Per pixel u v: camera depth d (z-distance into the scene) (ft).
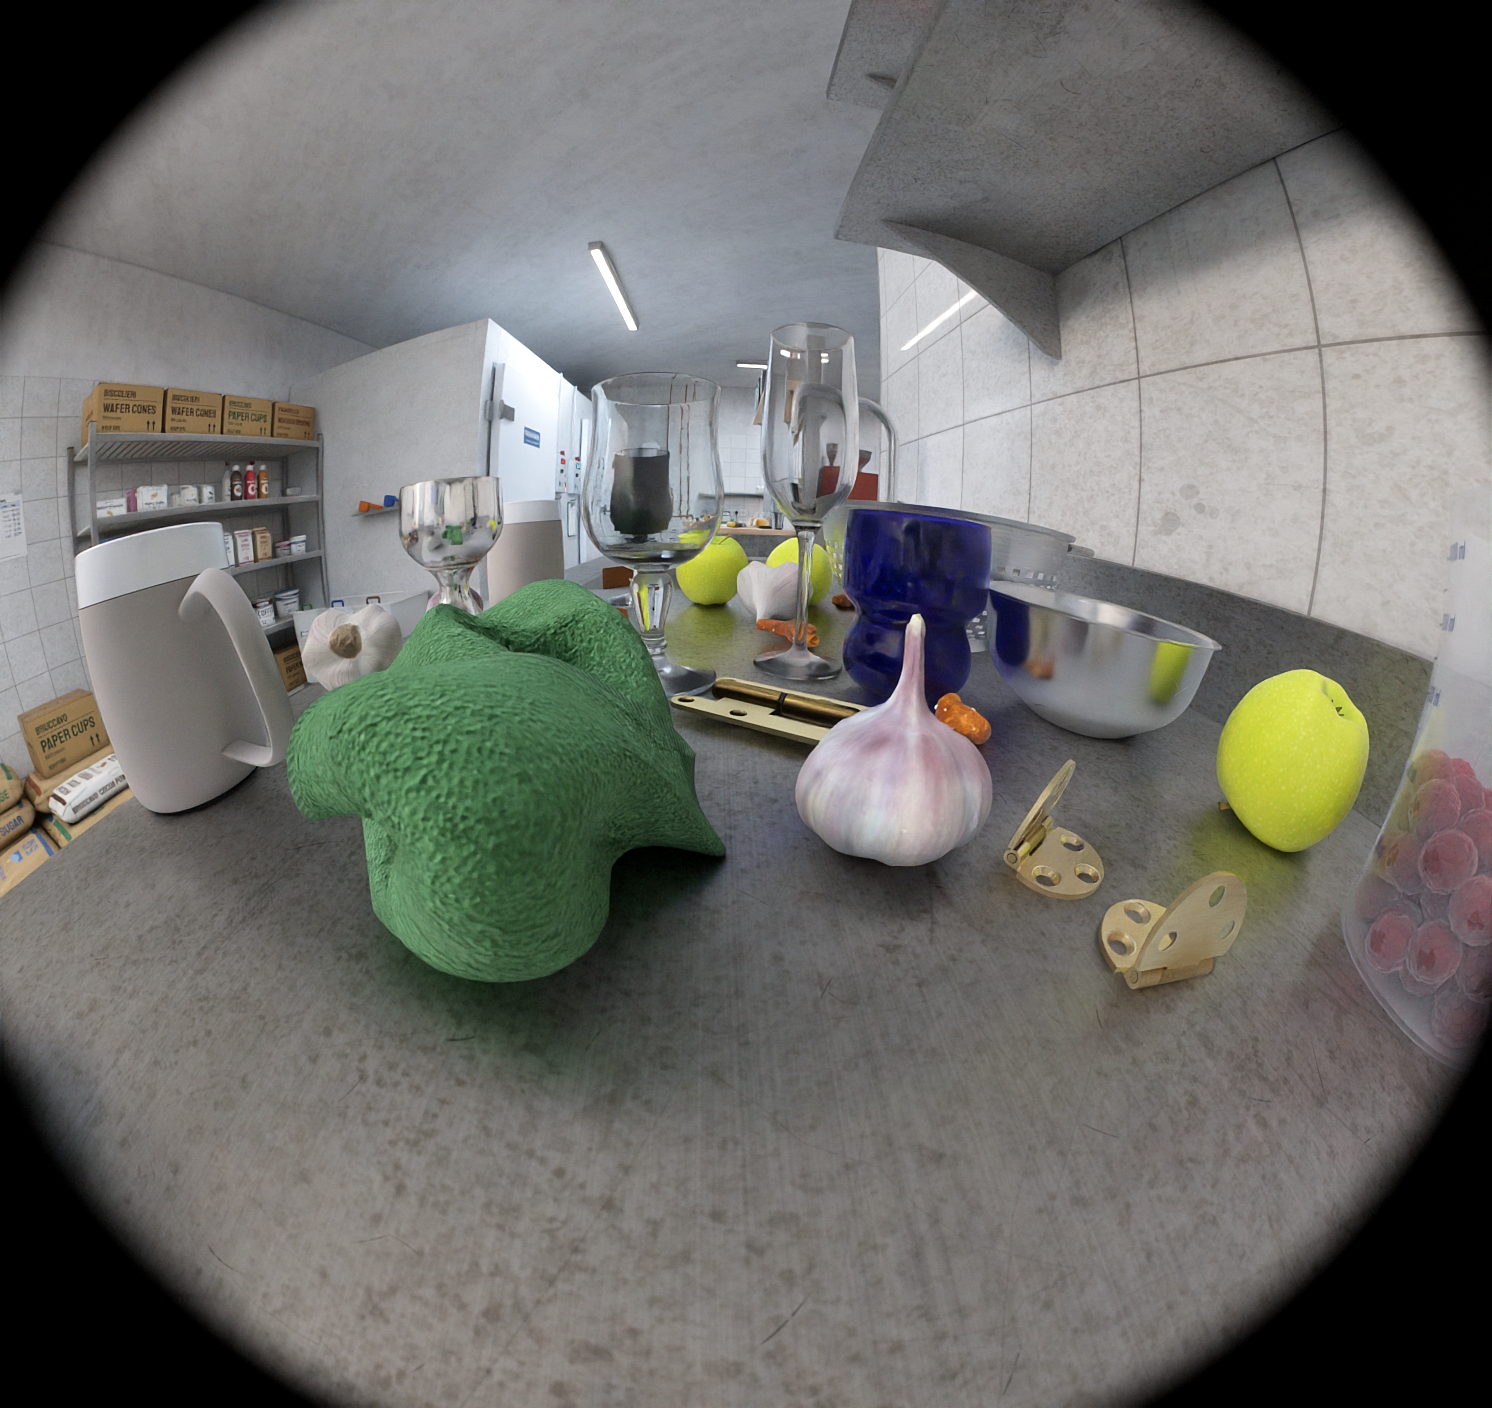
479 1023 0.225
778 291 8.556
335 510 7.038
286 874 0.294
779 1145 0.168
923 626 0.406
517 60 1.393
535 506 1.308
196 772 0.314
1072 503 1.342
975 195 0.746
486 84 1.617
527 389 7.988
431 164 2.694
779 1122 0.183
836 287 8.034
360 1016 0.196
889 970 0.293
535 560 1.357
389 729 0.185
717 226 5.777
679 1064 0.222
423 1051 0.190
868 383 15.454
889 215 0.978
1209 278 0.436
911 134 0.557
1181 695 0.503
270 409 4.753
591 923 0.262
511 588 1.356
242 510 5.328
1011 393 1.587
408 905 0.214
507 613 0.543
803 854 0.431
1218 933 0.193
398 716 0.191
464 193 3.613
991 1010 0.243
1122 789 0.505
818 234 5.858
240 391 4.428
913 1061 0.216
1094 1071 0.170
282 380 5.467
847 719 0.446
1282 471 0.461
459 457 6.973
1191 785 0.489
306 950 0.227
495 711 0.224
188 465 3.772
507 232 5.076
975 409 1.928
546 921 0.205
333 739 0.178
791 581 1.328
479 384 6.493
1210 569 0.758
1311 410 0.326
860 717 0.436
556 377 9.996
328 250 3.550
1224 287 0.407
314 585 7.562
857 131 2.930
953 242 1.031
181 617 0.283
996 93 0.324
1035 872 0.372
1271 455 0.480
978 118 0.427
